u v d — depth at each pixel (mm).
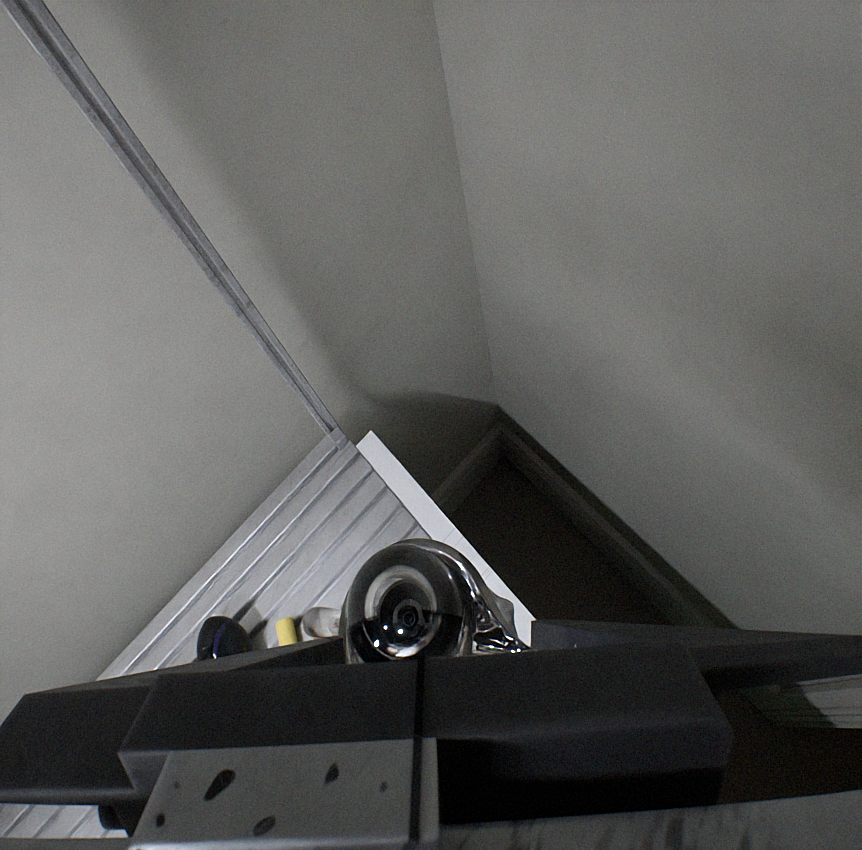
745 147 372
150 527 676
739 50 334
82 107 304
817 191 350
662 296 545
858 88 293
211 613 623
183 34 407
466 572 126
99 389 522
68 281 447
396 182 649
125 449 583
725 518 719
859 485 481
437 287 830
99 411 535
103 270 463
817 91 312
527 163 589
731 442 602
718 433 612
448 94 627
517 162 603
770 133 351
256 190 525
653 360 629
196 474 683
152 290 505
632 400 729
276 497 662
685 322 540
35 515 547
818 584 633
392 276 741
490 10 488
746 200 397
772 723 1018
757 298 446
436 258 788
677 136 412
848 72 292
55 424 509
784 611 743
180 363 573
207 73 435
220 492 735
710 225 439
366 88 547
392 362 857
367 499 626
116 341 507
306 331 683
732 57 341
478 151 653
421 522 598
